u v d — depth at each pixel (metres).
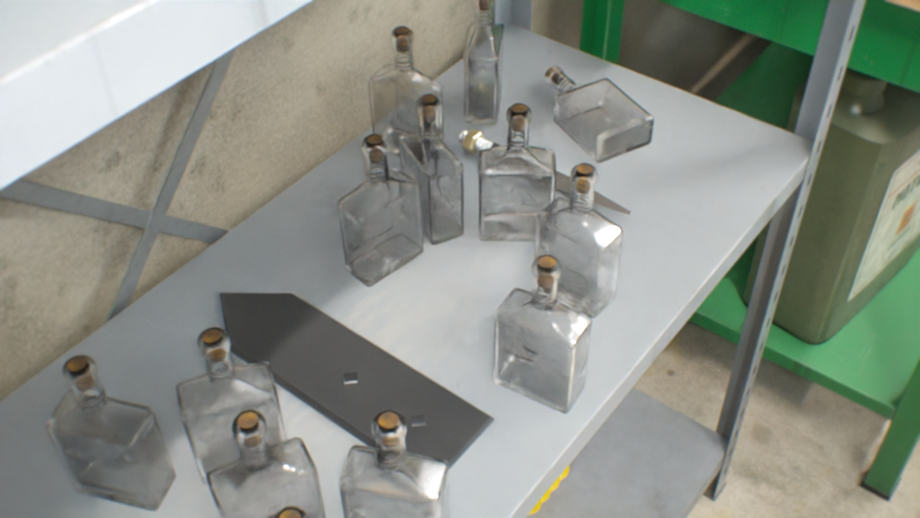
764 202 1.143
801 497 1.689
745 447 1.760
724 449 1.613
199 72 1.036
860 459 1.740
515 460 0.904
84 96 0.327
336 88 1.226
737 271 1.778
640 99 1.282
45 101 0.316
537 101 1.281
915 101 1.412
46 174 0.937
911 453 1.600
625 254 1.086
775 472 1.724
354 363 0.968
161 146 1.037
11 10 0.328
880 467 1.649
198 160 1.088
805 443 1.765
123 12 0.327
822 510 1.671
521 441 0.918
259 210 1.142
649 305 1.034
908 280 1.759
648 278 1.061
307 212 1.138
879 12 1.230
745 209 1.135
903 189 1.504
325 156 1.266
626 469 1.589
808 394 1.840
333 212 1.138
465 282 1.059
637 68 1.934
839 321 1.641
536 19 1.545
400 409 0.929
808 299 1.601
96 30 0.321
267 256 1.089
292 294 1.033
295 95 1.171
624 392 0.985
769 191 1.156
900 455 1.607
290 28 1.117
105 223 1.020
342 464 0.902
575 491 1.562
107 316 1.078
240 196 1.168
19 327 0.988
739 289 1.748
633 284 1.055
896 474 1.636
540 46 1.369
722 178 1.173
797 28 1.308
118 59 0.332
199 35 0.355
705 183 1.167
